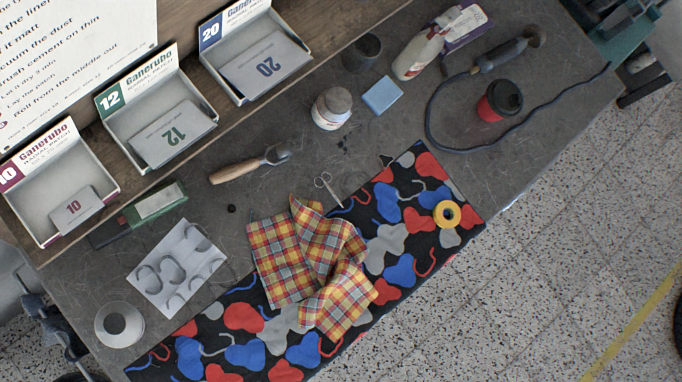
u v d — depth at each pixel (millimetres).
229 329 1250
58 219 904
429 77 1337
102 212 925
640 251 2166
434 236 1280
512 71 1342
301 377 1233
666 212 2192
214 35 919
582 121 1325
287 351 1243
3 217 924
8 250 1364
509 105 1226
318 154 1307
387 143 1312
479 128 1319
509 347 2110
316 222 1264
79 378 1939
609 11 1632
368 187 1296
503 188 1298
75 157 934
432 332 2120
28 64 664
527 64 1346
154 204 1258
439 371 2098
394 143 1312
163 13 774
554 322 2124
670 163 2226
